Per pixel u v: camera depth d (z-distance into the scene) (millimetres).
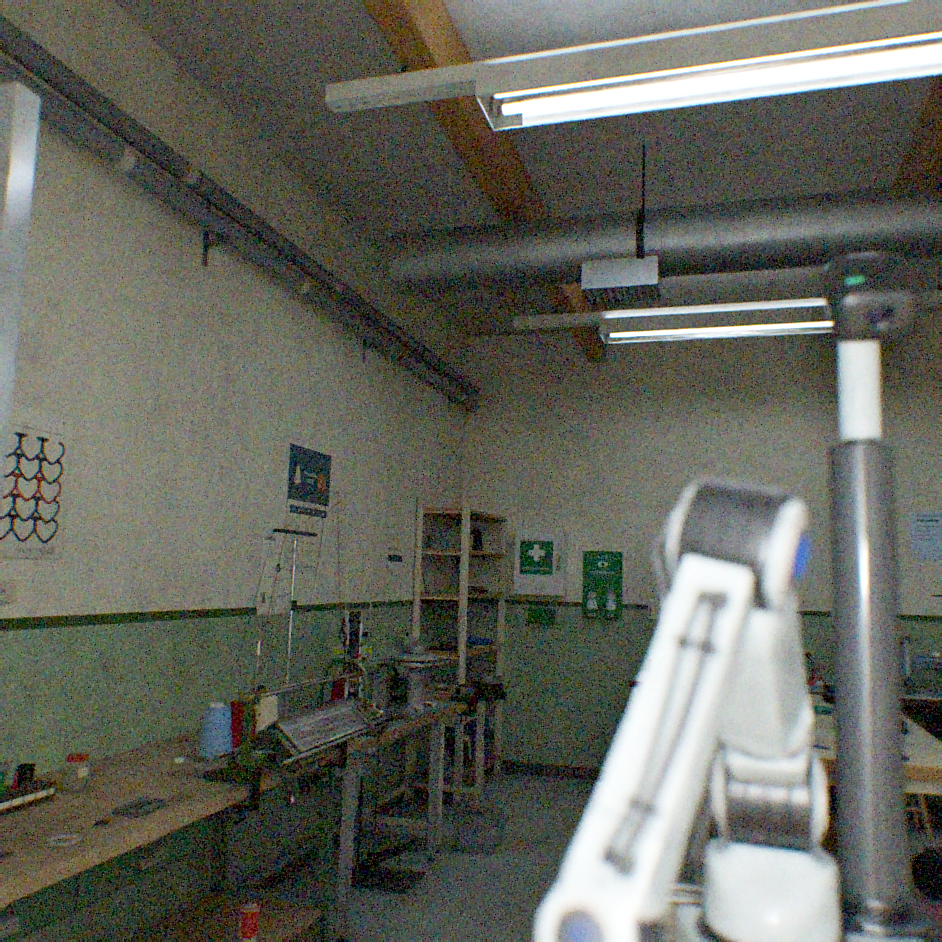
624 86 2530
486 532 6341
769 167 3770
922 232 3142
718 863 654
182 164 2976
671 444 6032
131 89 2883
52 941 2521
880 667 702
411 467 5396
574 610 6080
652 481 6037
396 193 4139
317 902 3078
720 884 646
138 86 2917
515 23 2845
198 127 3247
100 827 1996
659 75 2433
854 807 698
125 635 2834
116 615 2793
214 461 3332
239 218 3356
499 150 3401
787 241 3274
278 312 3814
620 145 3619
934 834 4842
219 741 2724
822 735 2832
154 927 2863
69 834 1937
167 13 2848
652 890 410
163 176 2878
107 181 2768
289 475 3888
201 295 3258
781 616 514
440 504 5931
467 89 2621
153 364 2983
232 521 3450
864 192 3226
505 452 6378
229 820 3413
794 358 5865
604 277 3477
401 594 5207
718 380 5994
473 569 6334
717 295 5458
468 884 3829
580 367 6295
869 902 680
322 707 2756
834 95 3204
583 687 5993
